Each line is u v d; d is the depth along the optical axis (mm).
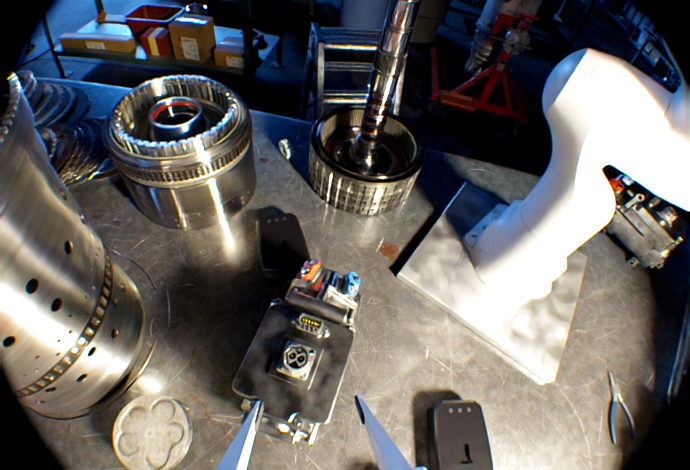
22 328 220
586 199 389
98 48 2046
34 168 217
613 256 688
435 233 626
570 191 394
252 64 1989
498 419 459
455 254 604
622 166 344
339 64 1708
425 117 2459
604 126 323
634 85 296
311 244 592
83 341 308
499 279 552
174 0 3194
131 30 2205
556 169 406
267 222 567
